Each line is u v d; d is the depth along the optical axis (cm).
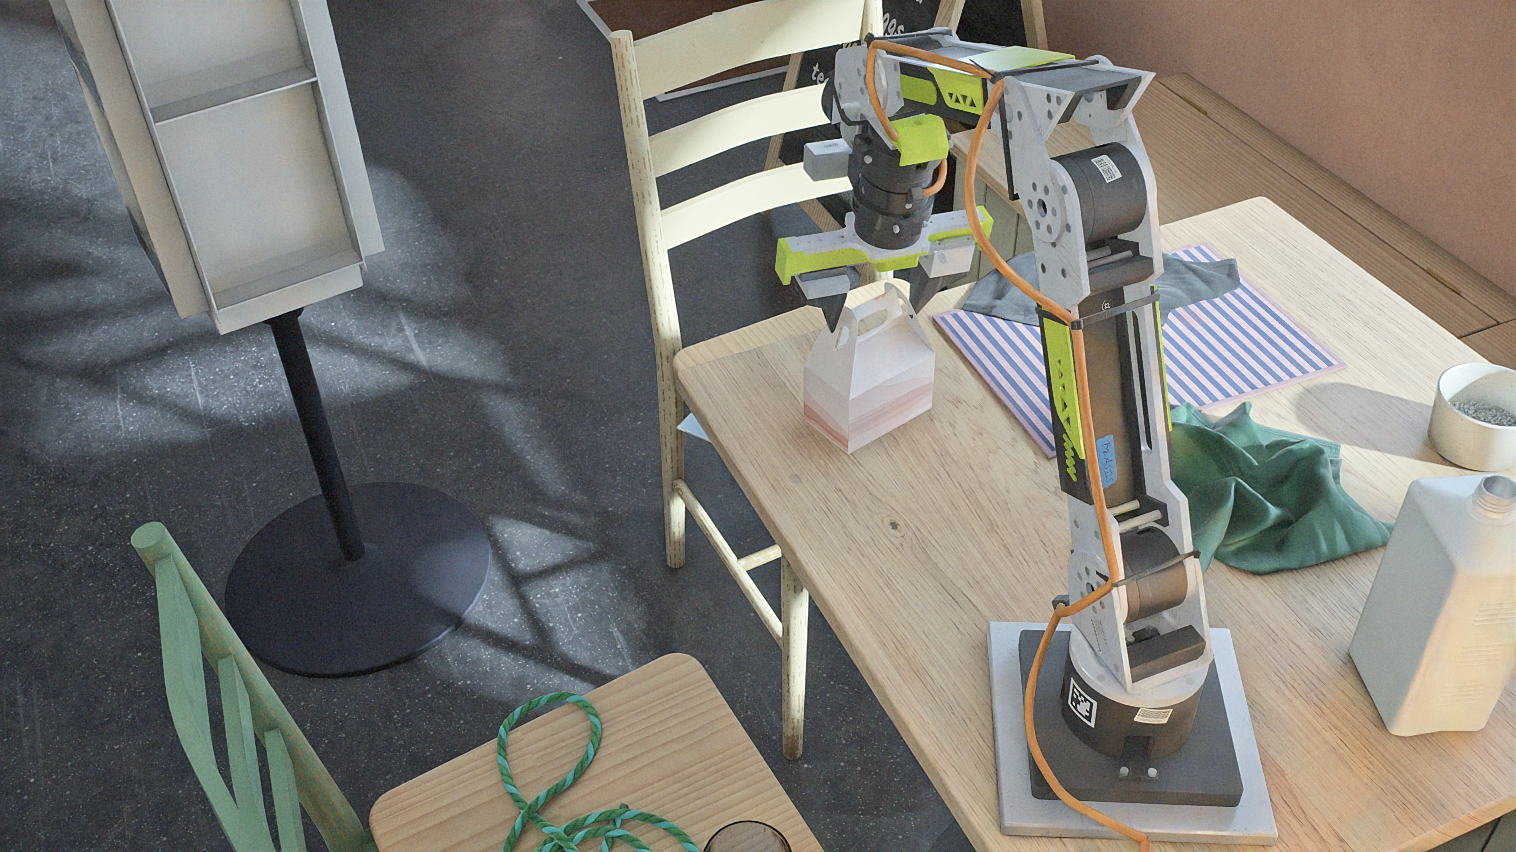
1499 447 123.9
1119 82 85.8
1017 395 135.4
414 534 225.7
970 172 85.6
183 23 153.3
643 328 267.6
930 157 111.8
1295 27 216.2
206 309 173.2
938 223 121.7
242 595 218.2
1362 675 109.6
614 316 270.6
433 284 279.9
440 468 240.4
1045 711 105.0
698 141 180.1
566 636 212.3
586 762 140.2
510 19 365.3
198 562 225.7
